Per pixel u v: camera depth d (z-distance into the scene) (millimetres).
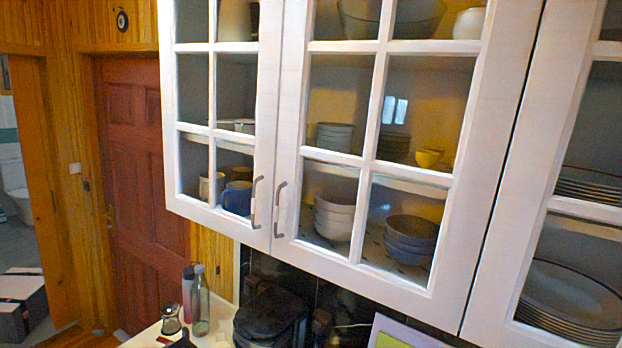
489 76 422
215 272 1438
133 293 2083
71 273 2175
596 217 388
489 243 461
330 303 1082
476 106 438
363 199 566
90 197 2051
